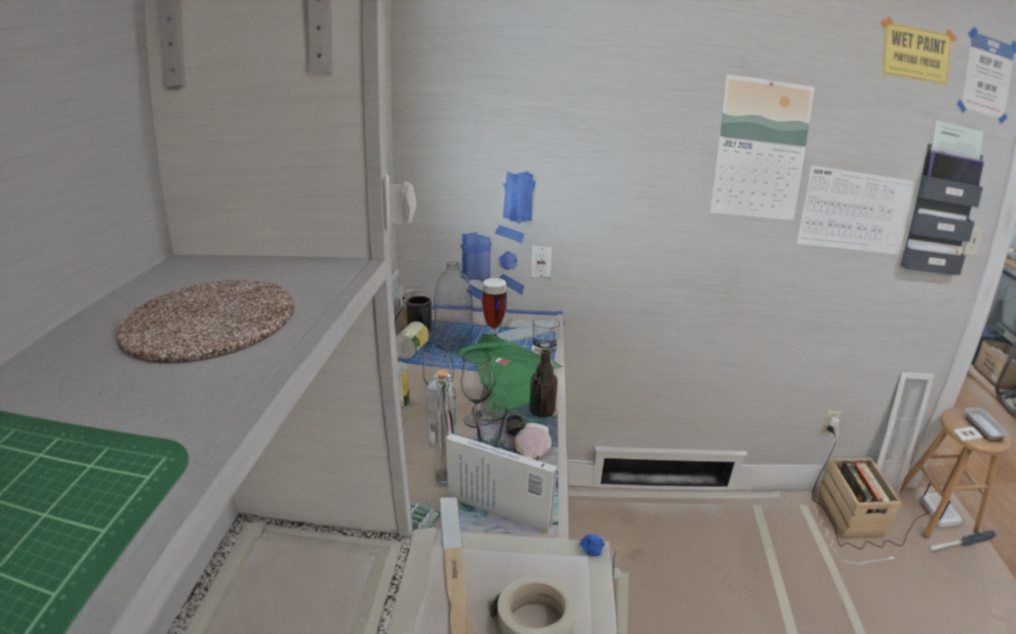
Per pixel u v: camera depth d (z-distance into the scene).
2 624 0.196
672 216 1.862
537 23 1.619
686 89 1.677
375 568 0.825
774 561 1.957
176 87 0.607
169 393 0.400
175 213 0.680
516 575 0.830
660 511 2.226
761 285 1.946
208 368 0.438
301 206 0.669
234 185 0.660
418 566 0.836
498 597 0.747
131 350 0.443
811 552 1.989
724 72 1.642
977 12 1.439
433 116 1.764
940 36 1.498
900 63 1.560
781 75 1.628
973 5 1.431
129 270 0.615
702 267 1.932
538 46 1.650
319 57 0.586
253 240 0.692
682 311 2.009
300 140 0.633
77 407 0.372
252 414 0.383
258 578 0.784
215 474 0.323
